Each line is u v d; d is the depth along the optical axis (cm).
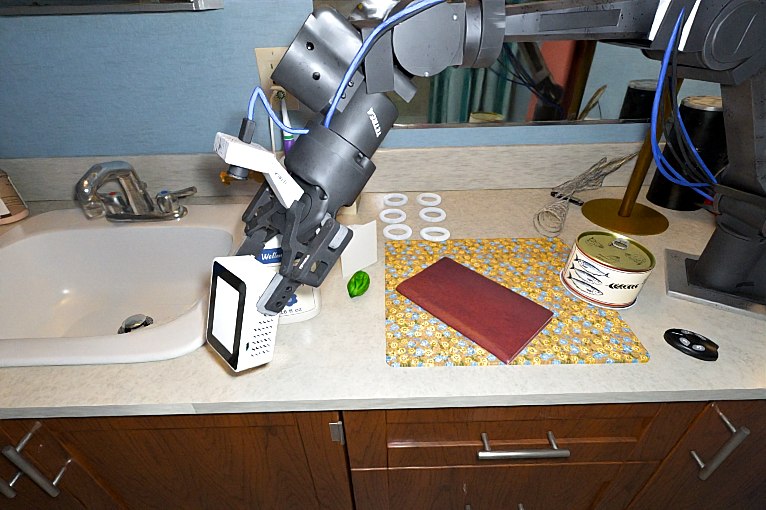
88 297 77.5
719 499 63.3
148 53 71.3
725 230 51.3
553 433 51.1
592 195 82.9
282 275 31.8
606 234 56.8
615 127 80.6
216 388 43.1
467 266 61.1
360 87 32.1
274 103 76.2
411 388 42.6
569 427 50.3
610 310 51.9
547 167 83.4
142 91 75.1
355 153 32.0
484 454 47.0
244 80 74.2
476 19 29.7
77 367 46.0
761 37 32.5
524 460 53.7
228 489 58.6
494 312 50.0
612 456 53.4
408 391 42.3
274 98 75.6
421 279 56.3
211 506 61.9
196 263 76.8
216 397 42.1
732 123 42.4
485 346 45.7
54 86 74.3
